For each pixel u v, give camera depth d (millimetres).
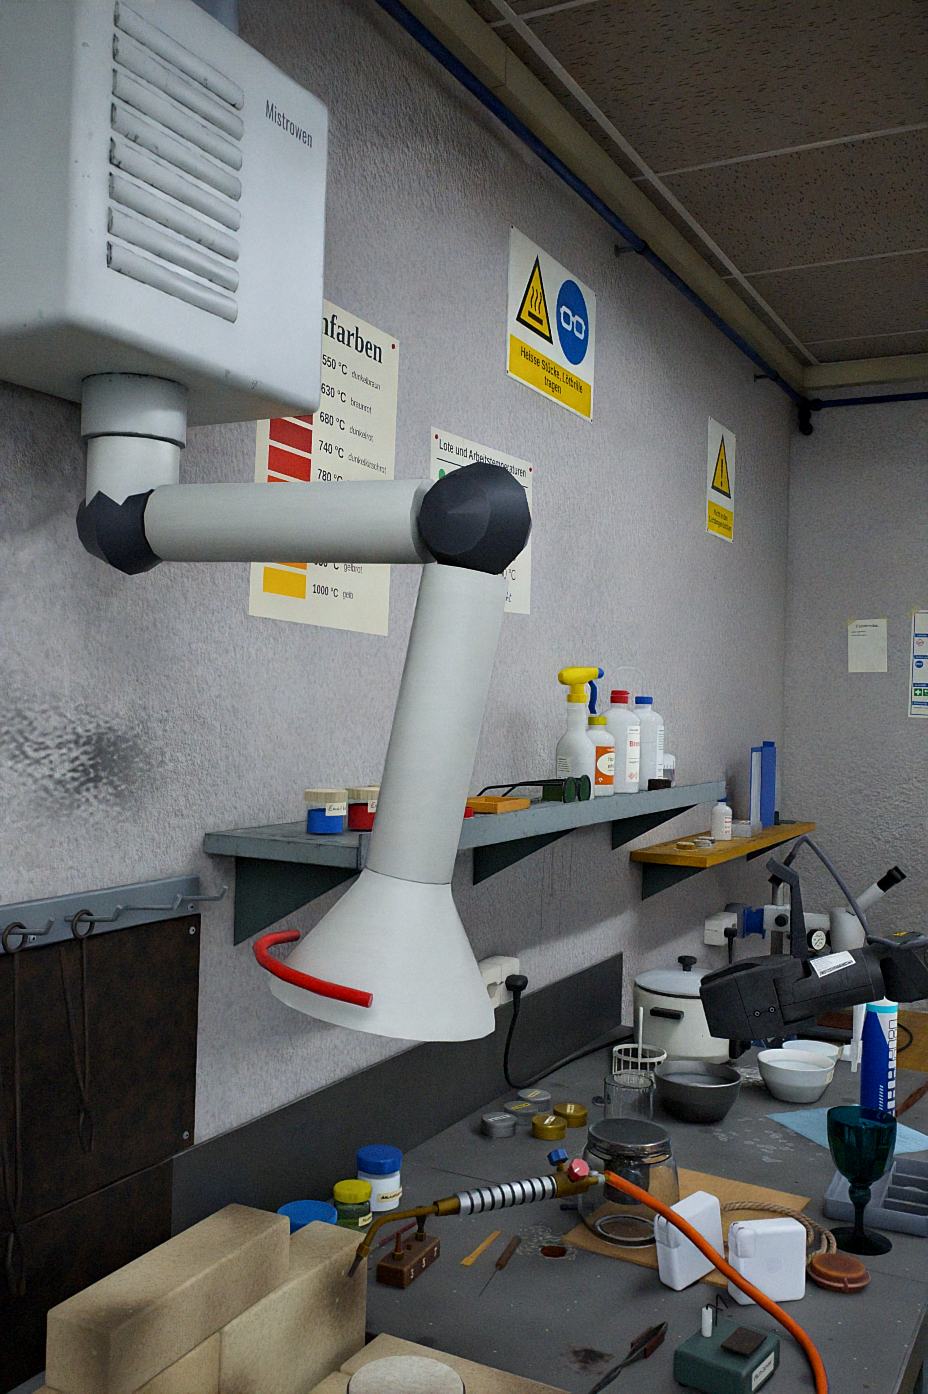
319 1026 1554
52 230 919
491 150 1914
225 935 1388
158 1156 1290
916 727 3431
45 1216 1153
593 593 2314
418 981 884
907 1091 2087
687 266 2629
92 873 1207
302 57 1479
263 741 1441
